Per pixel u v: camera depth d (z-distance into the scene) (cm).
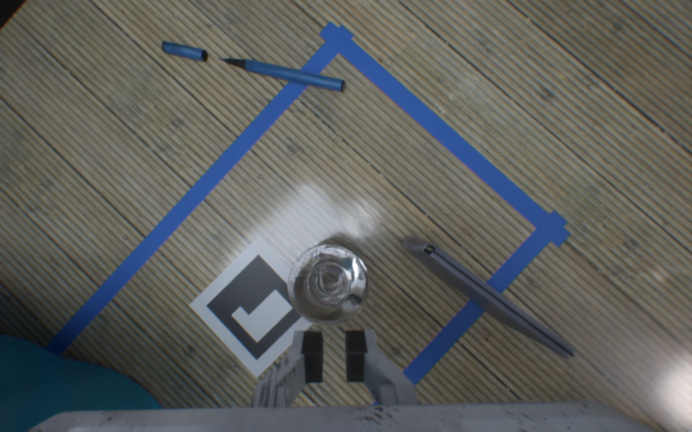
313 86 26.3
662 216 24.6
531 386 24.7
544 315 24.8
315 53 26.3
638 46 25.0
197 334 26.2
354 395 25.4
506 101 25.4
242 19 26.7
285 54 26.4
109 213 26.8
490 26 25.7
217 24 26.8
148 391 26.2
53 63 27.4
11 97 27.6
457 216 25.4
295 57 26.4
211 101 26.6
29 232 27.1
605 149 24.9
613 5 25.2
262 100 26.4
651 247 24.6
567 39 25.3
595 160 25.0
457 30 25.8
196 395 26.0
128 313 26.5
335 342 25.6
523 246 25.0
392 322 25.4
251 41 26.6
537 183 25.1
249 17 26.7
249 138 26.4
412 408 9.3
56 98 27.3
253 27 26.6
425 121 25.7
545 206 25.1
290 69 25.4
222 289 26.1
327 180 26.0
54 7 27.6
